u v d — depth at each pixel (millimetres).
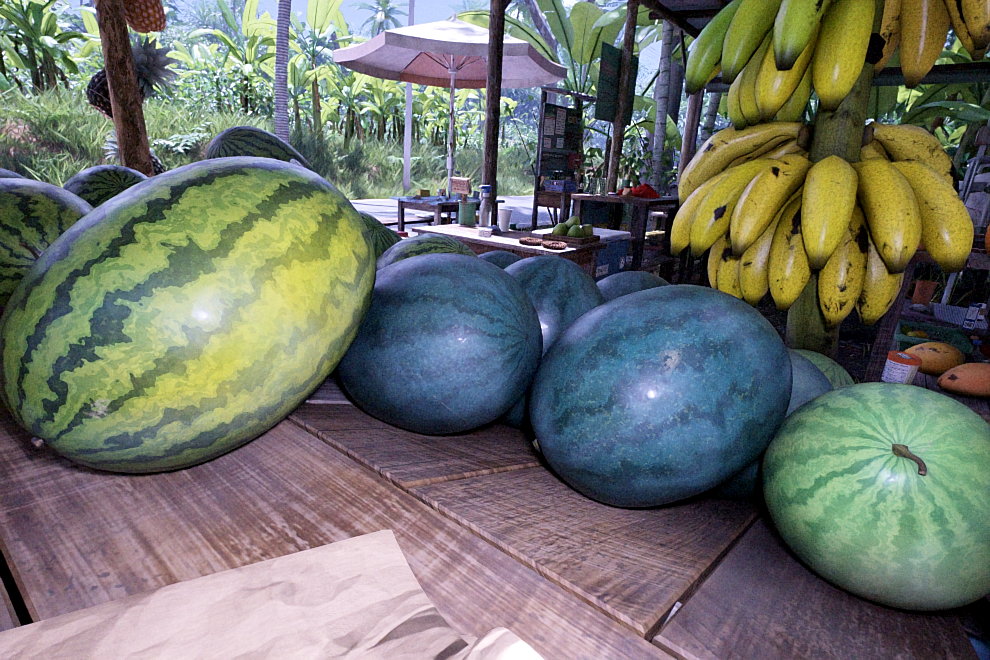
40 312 219
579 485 328
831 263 522
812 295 627
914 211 465
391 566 217
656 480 297
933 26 569
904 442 250
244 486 275
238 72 16972
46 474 276
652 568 263
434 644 163
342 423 368
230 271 240
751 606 250
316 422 353
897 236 463
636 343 302
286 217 265
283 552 231
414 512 262
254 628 186
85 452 232
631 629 206
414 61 5364
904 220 461
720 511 413
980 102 6739
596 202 3864
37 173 9072
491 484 325
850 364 3188
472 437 431
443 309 328
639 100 6463
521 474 364
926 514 239
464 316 327
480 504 286
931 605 262
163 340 224
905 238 460
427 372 328
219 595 202
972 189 2516
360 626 184
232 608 196
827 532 268
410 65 5442
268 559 226
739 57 537
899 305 1907
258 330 246
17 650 174
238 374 244
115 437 229
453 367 325
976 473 237
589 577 234
